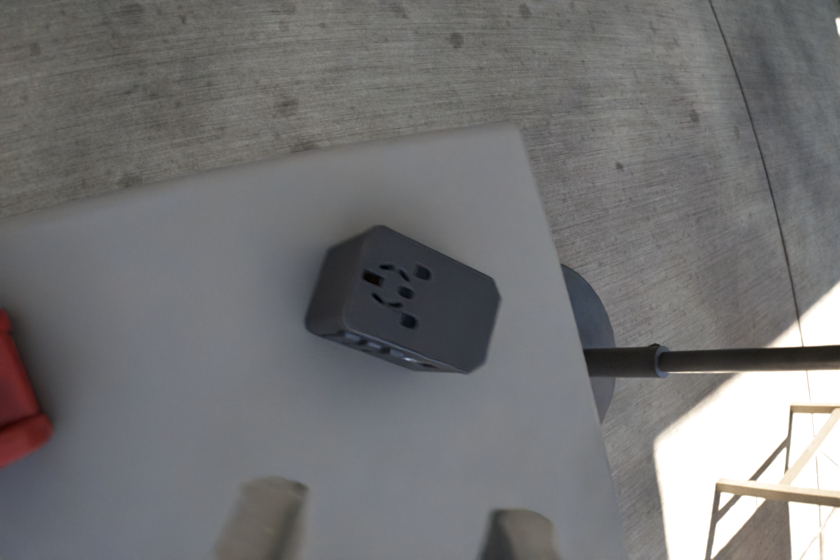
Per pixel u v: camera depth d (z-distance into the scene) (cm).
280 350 26.4
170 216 24.3
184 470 23.5
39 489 20.2
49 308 21.2
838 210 250.1
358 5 115.5
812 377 213.3
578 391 35.9
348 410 27.9
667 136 168.3
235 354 25.3
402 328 24.1
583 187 144.7
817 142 244.3
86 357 21.9
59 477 20.7
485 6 134.3
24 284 20.7
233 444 24.8
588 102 149.8
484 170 33.6
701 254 171.3
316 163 28.3
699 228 172.2
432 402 30.3
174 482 23.2
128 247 23.2
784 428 195.7
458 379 31.3
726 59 199.2
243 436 25.1
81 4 85.8
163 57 93.6
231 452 24.7
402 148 30.9
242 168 26.5
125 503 22.0
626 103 159.0
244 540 8.9
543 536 10.3
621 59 160.7
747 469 178.4
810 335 214.6
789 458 197.4
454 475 30.6
